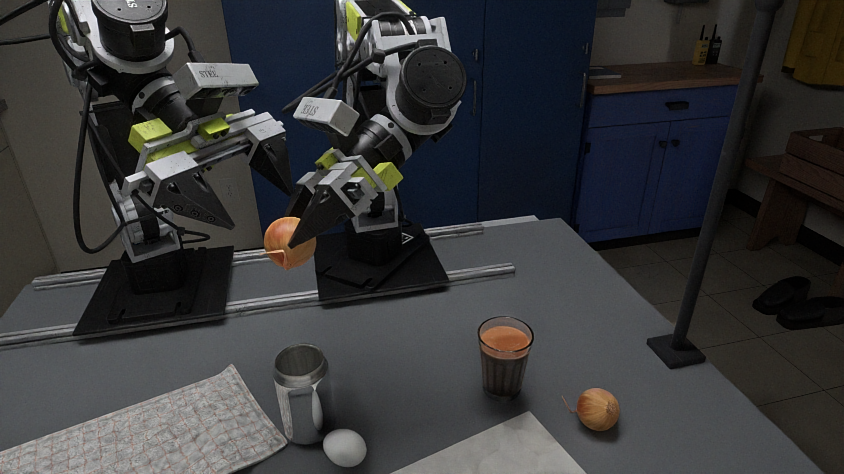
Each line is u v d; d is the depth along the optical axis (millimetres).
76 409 709
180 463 619
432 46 486
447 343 821
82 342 833
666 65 2572
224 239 2561
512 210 2320
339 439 613
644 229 2655
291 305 901
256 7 1722
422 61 481
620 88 2232
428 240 1049
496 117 2100
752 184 3040
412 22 575
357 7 658
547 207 2356
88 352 812
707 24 2632
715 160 2570
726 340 2104
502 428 673
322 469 624
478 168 2186
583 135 2346
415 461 632
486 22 1918
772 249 2727
